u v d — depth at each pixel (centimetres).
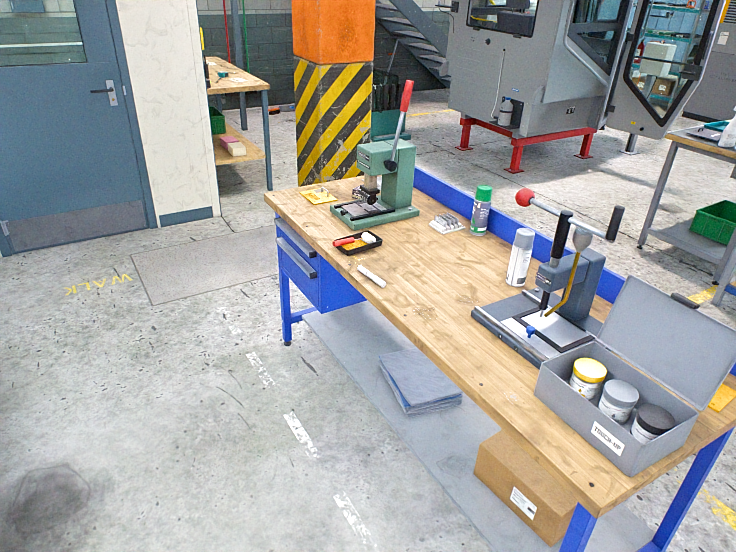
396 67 813.4
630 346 135.5
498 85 517.5
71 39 587.5
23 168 343.2
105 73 342.1
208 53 666.6
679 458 124.4
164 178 392.6
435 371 239.4
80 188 366.3
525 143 531.7
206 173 407.3
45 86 328.8
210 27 653.9
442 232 217.8
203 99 380.8
